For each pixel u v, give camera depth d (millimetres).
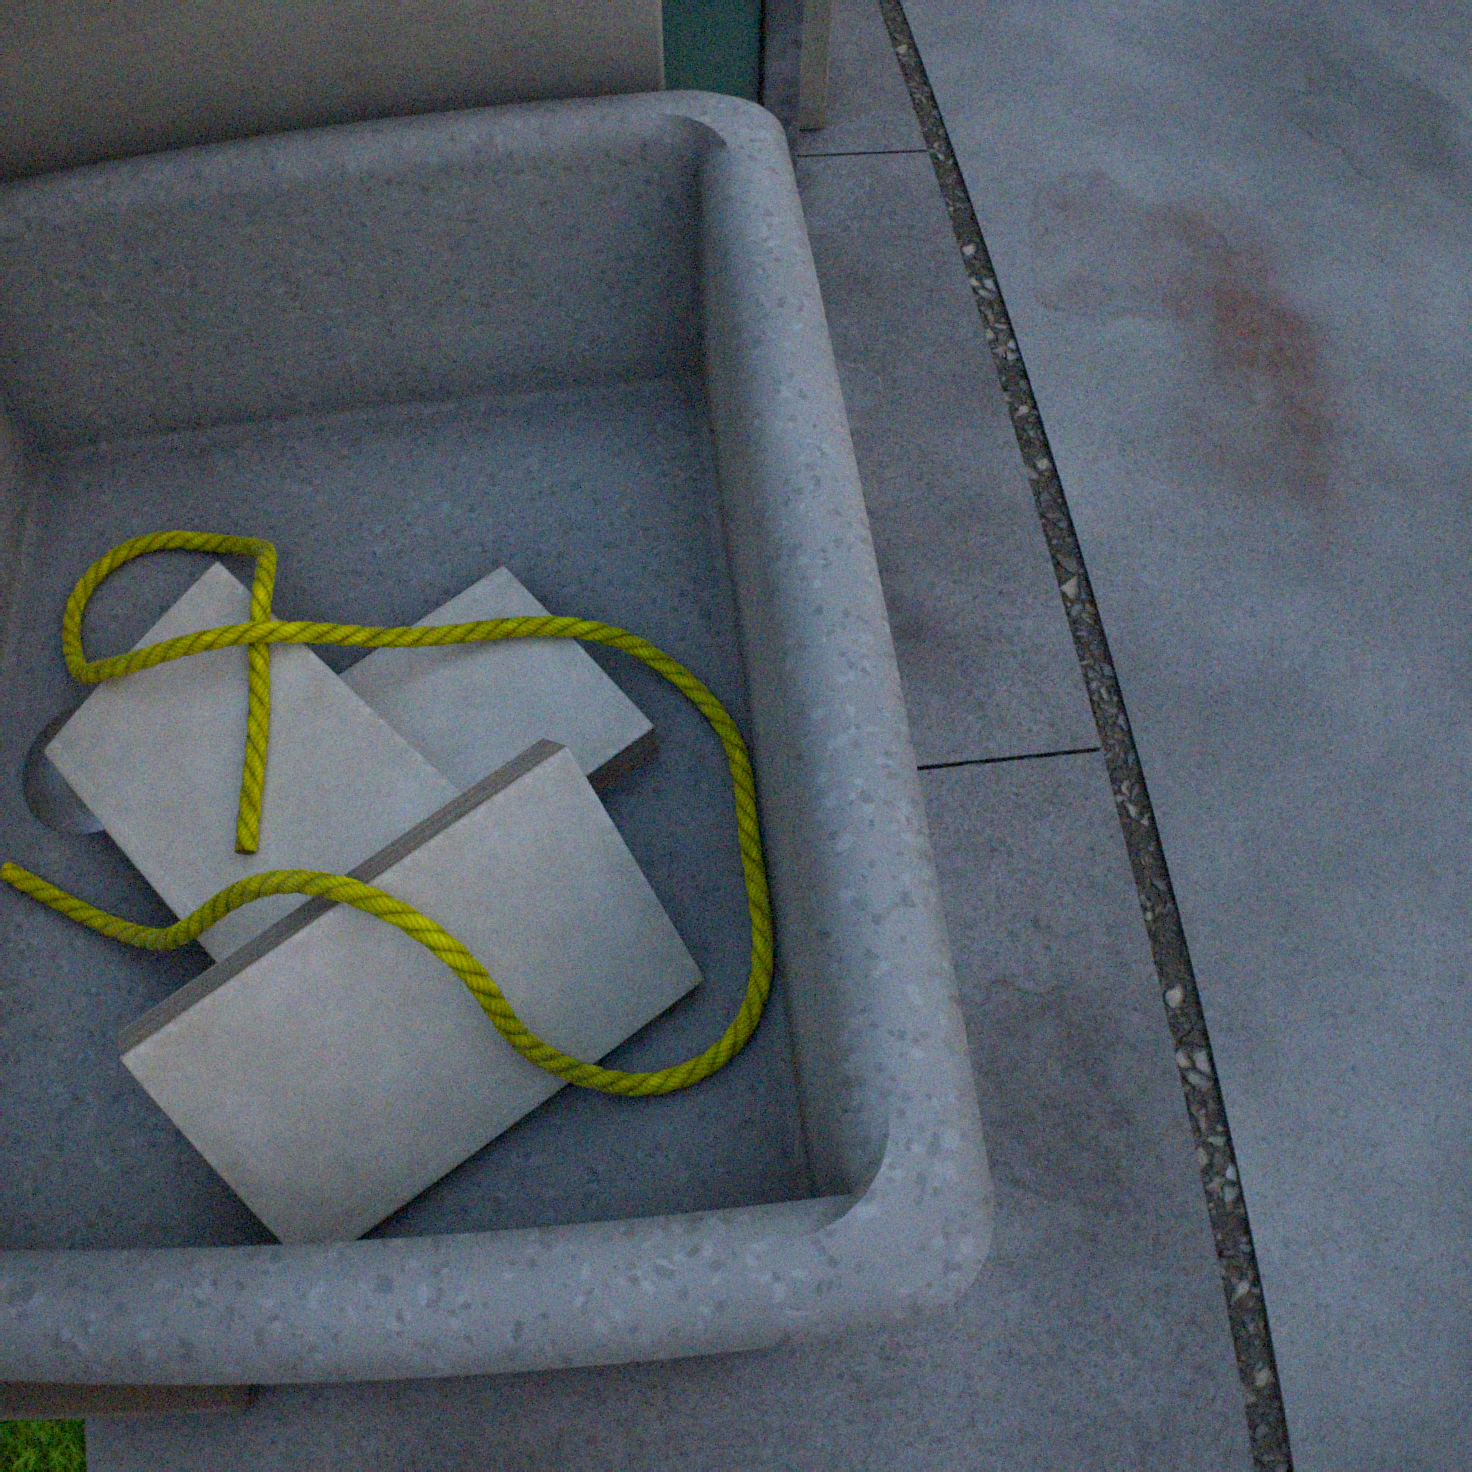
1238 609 1106
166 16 441
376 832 451
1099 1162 894
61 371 544
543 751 435
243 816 453
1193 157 1389
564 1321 289
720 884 498
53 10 426
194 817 466
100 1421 797
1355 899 984
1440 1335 827
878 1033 322
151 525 574
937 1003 328
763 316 431
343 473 587
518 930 431
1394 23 1561
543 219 511
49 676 537
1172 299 1279
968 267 1299
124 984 476
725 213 462
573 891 438
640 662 542
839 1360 833
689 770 520
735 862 502
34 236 474
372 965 410
